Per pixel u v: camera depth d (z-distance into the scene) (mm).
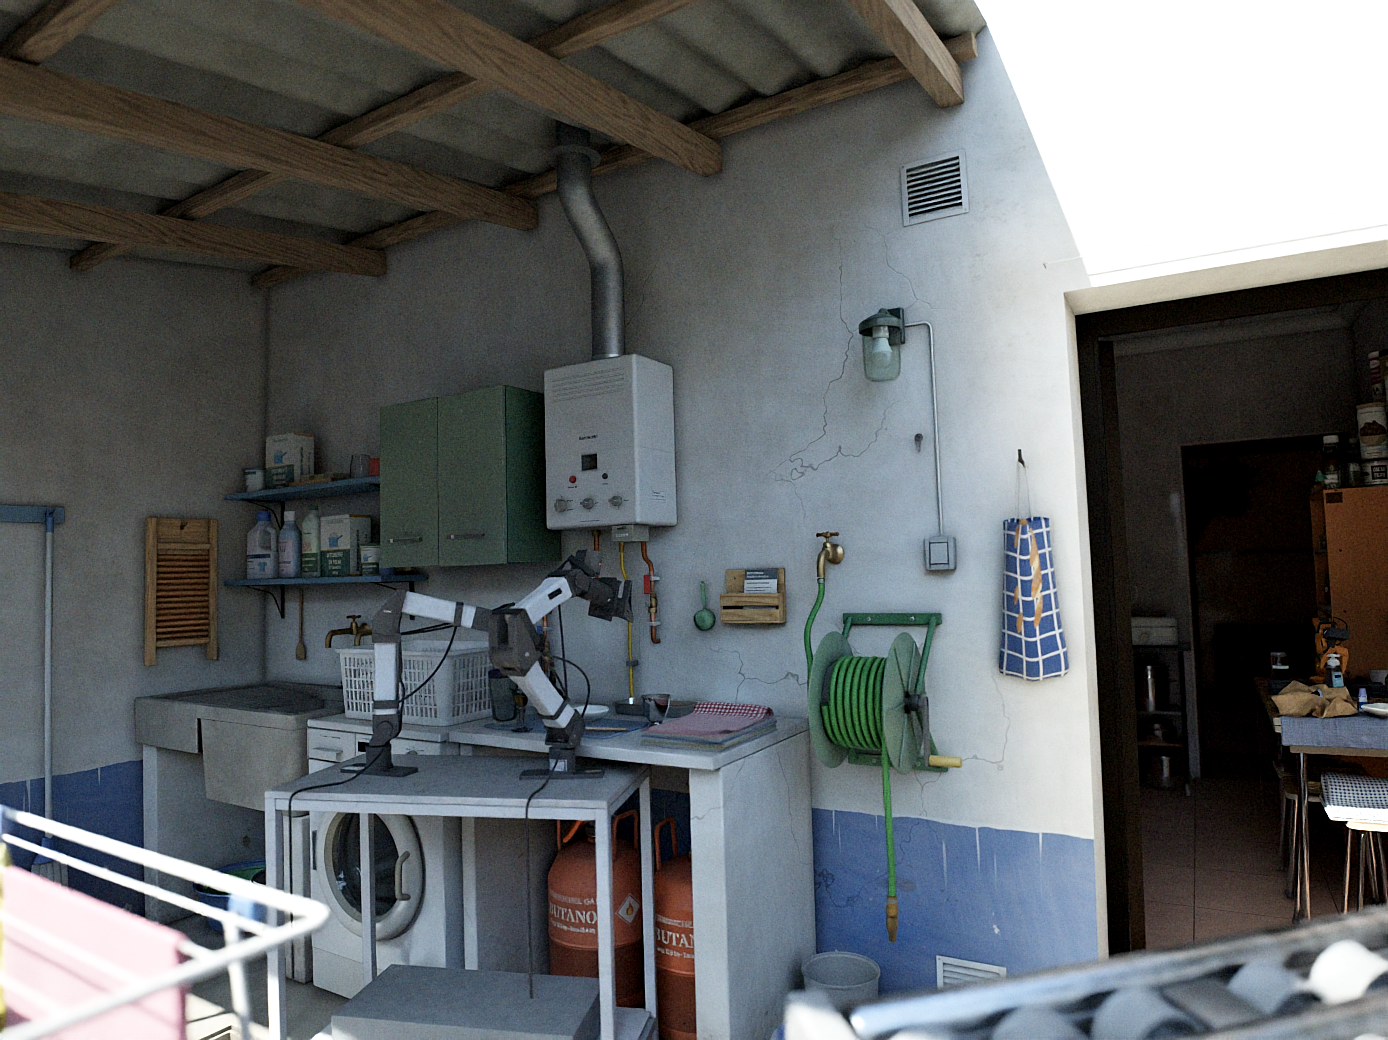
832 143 2459
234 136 2045
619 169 2851
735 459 2578
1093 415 2291
